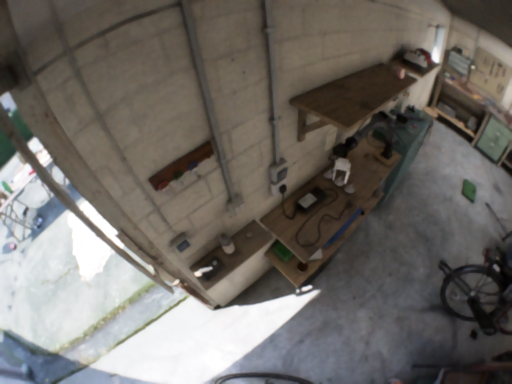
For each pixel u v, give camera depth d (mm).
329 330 1556
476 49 1764
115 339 1605
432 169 2429
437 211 2043
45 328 1589
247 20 486
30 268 2108
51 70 266
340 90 841
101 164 489
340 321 1585
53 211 2739
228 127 710
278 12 516
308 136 1057
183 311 1776
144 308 1805
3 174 4323
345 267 1866
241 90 646
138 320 1731
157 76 454
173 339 1620
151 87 462
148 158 583
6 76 184
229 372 1429
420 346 1275
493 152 2254
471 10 781
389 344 1371
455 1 812
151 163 599
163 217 756
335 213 1202
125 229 719
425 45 1495
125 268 2069
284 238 1149
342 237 1600
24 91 263
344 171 1380
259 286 1865
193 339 1618
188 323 1707
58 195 422
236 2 427
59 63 271
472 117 2523
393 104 1684
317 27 640
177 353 1542
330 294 1741
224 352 1538
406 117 1611
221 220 1003
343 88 854
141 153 558
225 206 960
